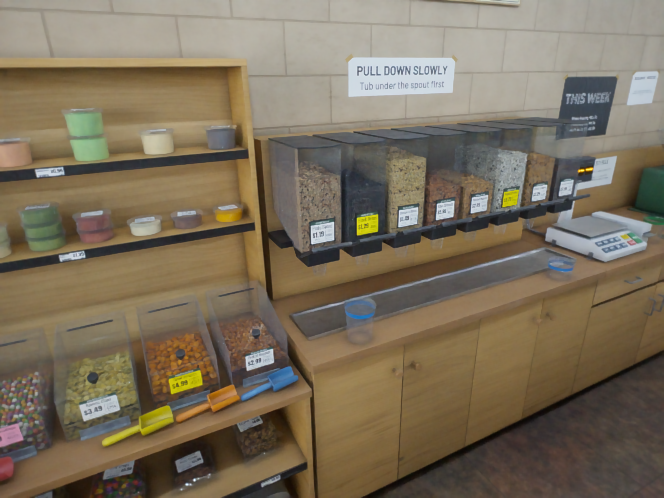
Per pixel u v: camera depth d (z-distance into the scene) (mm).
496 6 2111
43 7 1347
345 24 1799
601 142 2829
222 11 1576
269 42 1685
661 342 2774
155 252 1729
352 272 2055
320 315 1768
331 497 1779
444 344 1789
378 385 1687
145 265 1728
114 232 1584
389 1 1854
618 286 2289
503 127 1827
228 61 1433
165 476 1577
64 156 1483
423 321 1716
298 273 1919
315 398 1558
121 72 1479
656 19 2680
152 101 1550
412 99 2066
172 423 1363
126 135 1548
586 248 2282
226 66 1445
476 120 2222
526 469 2110
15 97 1372
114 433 1328
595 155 2809
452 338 1800
